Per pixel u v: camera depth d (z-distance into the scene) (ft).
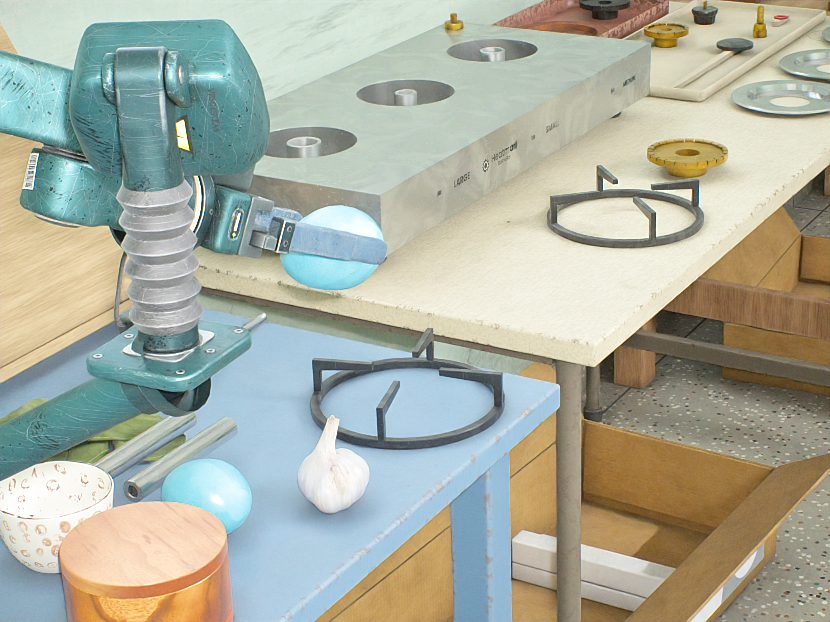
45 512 4.423
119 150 2.740
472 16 8.859
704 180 6.698
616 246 6.068
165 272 2.633
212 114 2.677
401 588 8.074
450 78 7.034
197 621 3.893
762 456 9.933
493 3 9.025
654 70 8.118
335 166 6.046
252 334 5.578
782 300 10.143
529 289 5.754
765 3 9.590
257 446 4.859
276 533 4.415
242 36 7.227
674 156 6.736
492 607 5.283
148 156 2.568
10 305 5.371
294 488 4.628
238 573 4.244
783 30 8.714
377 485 4.627
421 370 5.281
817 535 9.112
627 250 6.047
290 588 4.173
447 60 7.293
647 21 8.855
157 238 2.615
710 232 6.179
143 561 3.891
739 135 7.203
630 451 9.200
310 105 6.750
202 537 3.979
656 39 8.497
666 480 9.120
